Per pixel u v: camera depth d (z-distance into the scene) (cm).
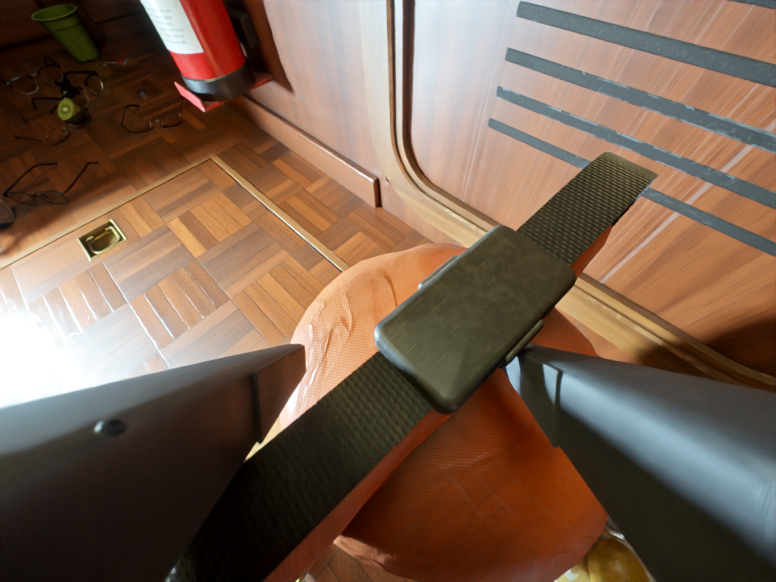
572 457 6.2
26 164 67.9
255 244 53.4
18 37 90.4
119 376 42.0
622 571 26.7
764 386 27.5
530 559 11.6
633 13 19.4
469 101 31.3
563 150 27.8
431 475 12.6
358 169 52.9
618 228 28.8
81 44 90.4
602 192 11.3
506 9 24.1
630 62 21.0
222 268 51.0
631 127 23.2
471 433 13.0
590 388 5.6
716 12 17.2
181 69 48.0
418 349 8.1
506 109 29.1
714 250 24.5
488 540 11.7
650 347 32.8
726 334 28.0
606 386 5.4
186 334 44.9
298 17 40.5
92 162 64.9
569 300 36.8
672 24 18.6
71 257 53.4
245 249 52.9
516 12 23.7
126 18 101.0
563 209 11.1
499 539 11.7
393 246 52.1
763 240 21.9
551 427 6.9
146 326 45.9
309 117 54.9
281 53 48.4
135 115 76.9
